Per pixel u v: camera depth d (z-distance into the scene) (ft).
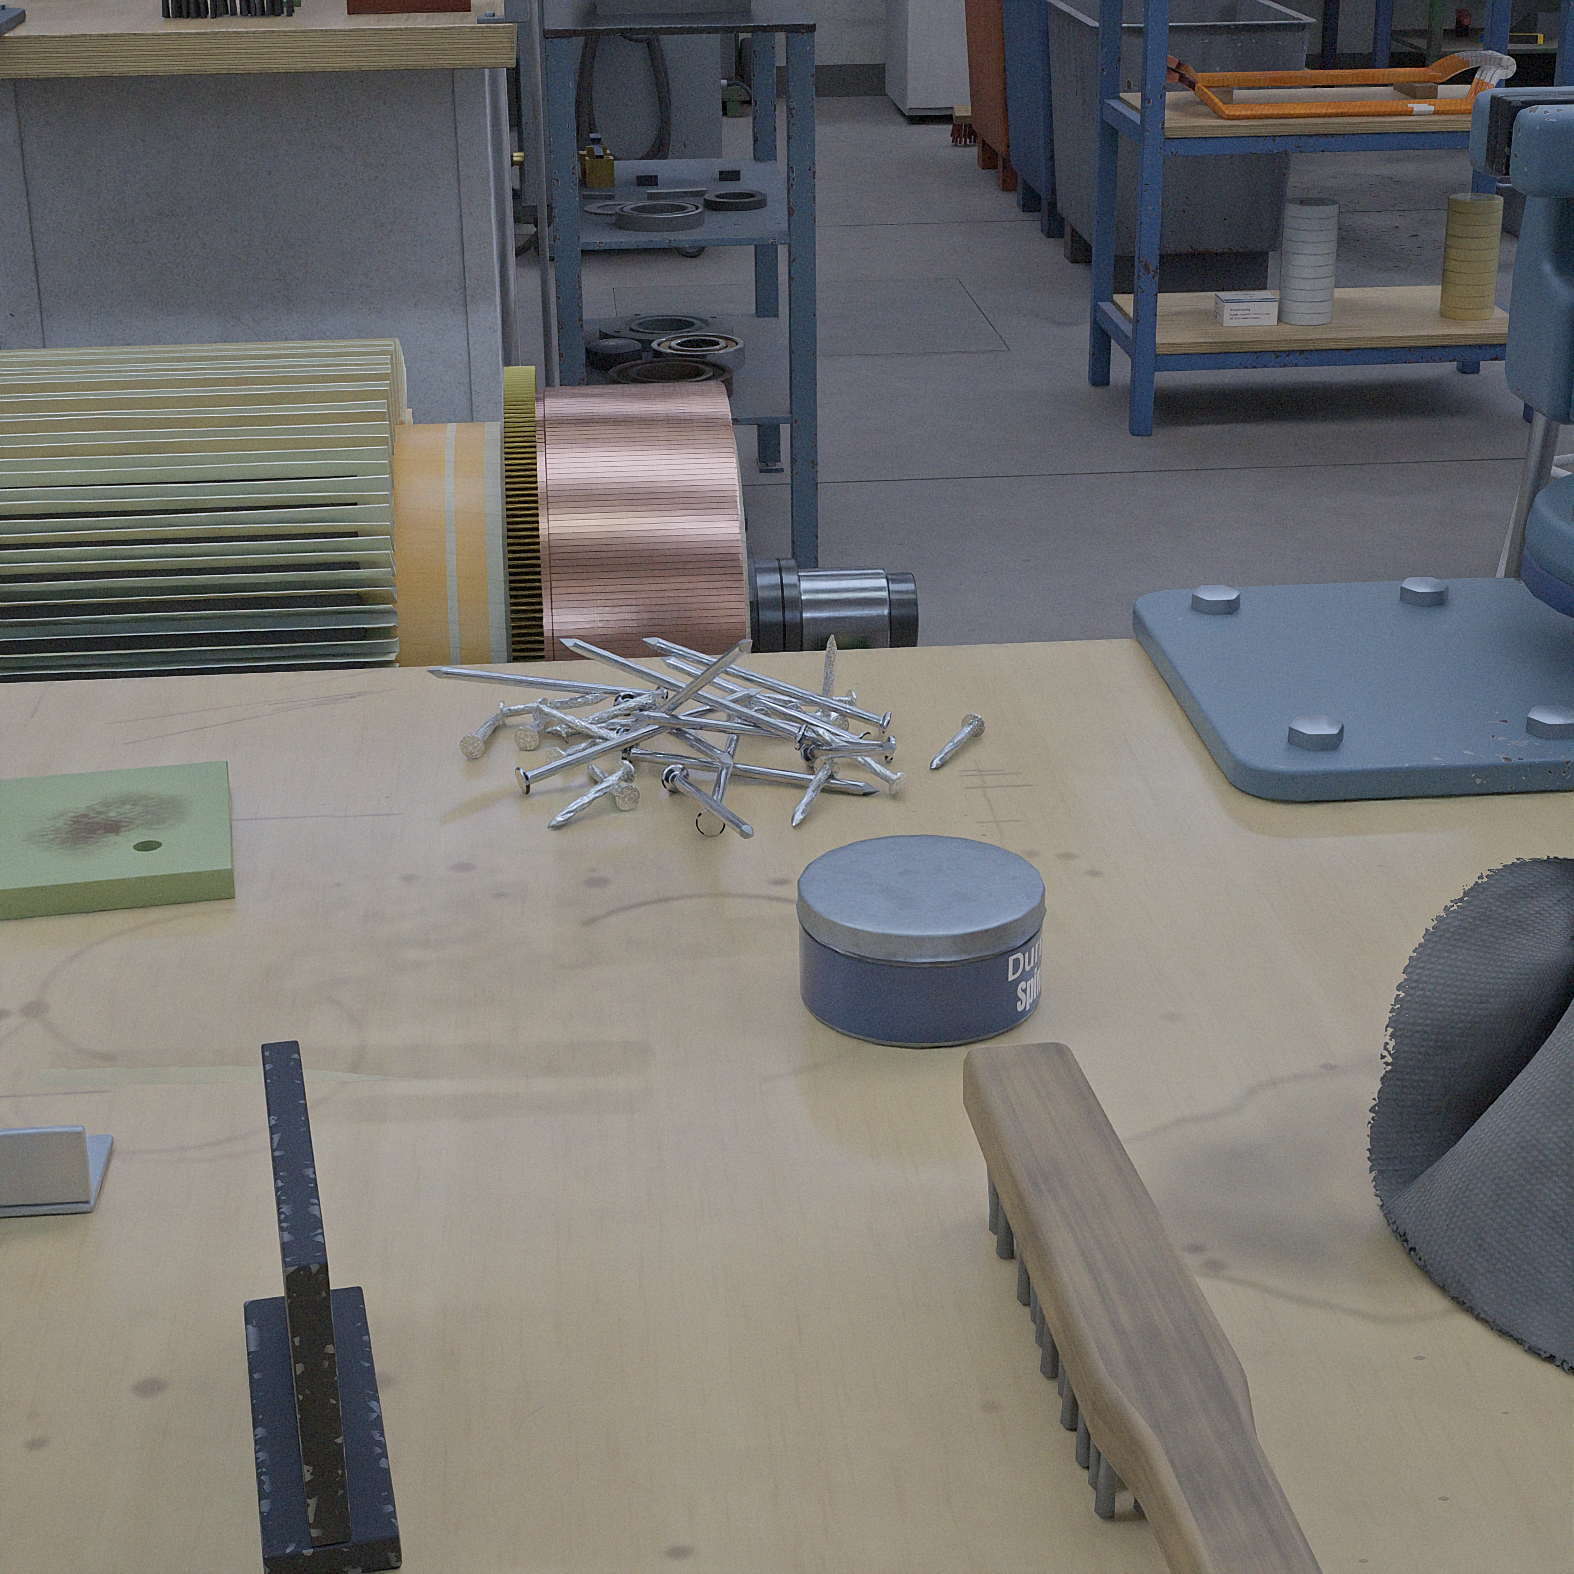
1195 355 14.899
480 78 10.680
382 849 2.742
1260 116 14.569
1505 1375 1.867
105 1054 2.333
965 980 2.305
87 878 2.602
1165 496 13.905
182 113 10.643
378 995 2.433
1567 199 3.353
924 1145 2.171
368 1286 1.987
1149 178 14.491
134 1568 1.690
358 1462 1.746
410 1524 1.728
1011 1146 1.909
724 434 5.599
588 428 5.603
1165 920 2.563
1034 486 14.107
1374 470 14.322
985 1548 1.699
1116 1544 1.701
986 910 2.322
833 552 13.063
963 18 25.510
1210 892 2.621
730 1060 2.310
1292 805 2.823
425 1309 1.958
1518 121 3.120
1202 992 2.420
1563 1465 1.772
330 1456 1.644
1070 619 12.081
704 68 19.349
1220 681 3.063
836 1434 1.812
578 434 5.587
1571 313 3.329
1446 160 23.650
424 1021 2.384
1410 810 2.807
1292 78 15.216
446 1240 2.045
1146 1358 1.663
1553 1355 1.879
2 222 10.727
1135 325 14.813
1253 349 14.905
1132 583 12.557
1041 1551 1.696
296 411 5.470
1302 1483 1.757
